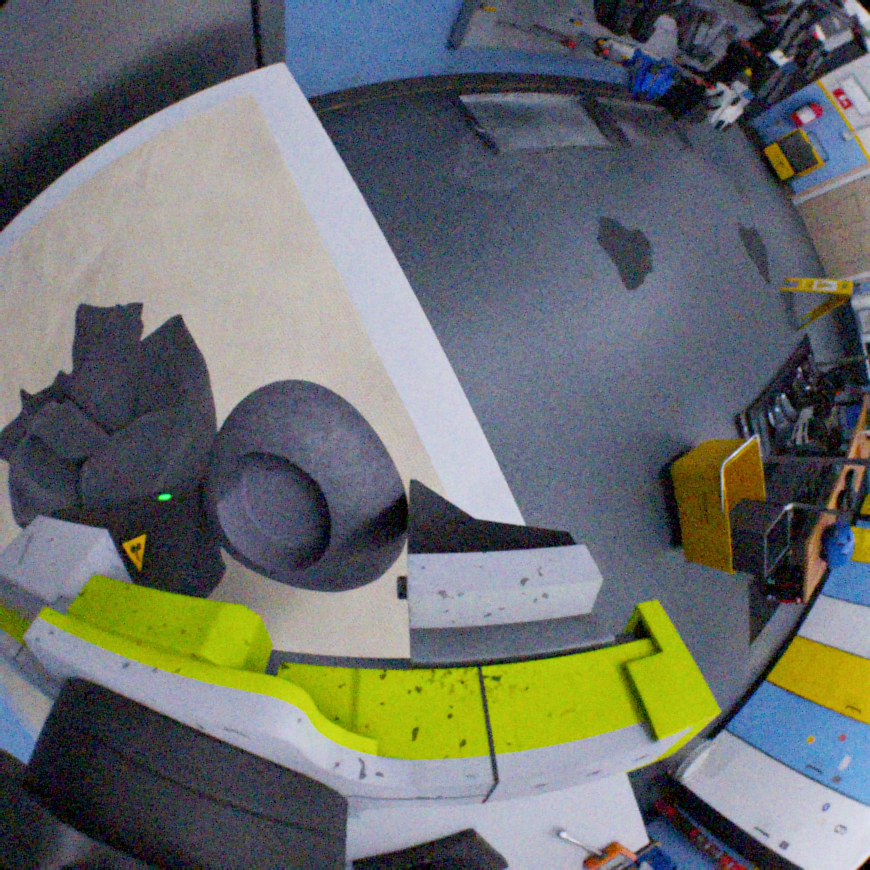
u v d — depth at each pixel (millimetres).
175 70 187
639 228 1355
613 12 433
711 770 1228
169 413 170
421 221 1136
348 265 222
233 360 205
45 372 168
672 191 1438
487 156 1197
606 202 1317
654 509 1330
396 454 226
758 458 1082
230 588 202
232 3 138
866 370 1940
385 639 222
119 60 123
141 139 180
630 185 1361
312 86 894
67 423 137
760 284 1609
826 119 959
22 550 54
